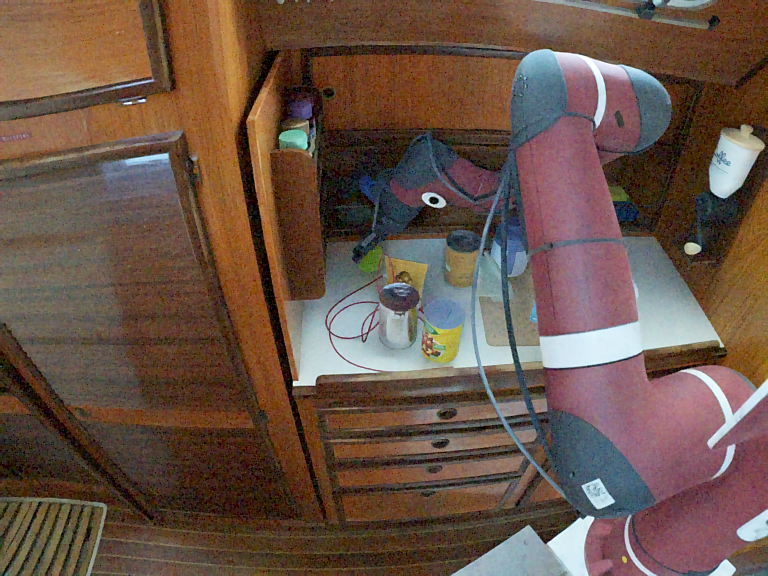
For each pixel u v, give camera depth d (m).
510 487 1.286
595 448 0.399
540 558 1.397
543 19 0.716
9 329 0.743
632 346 0.406
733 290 0.915
